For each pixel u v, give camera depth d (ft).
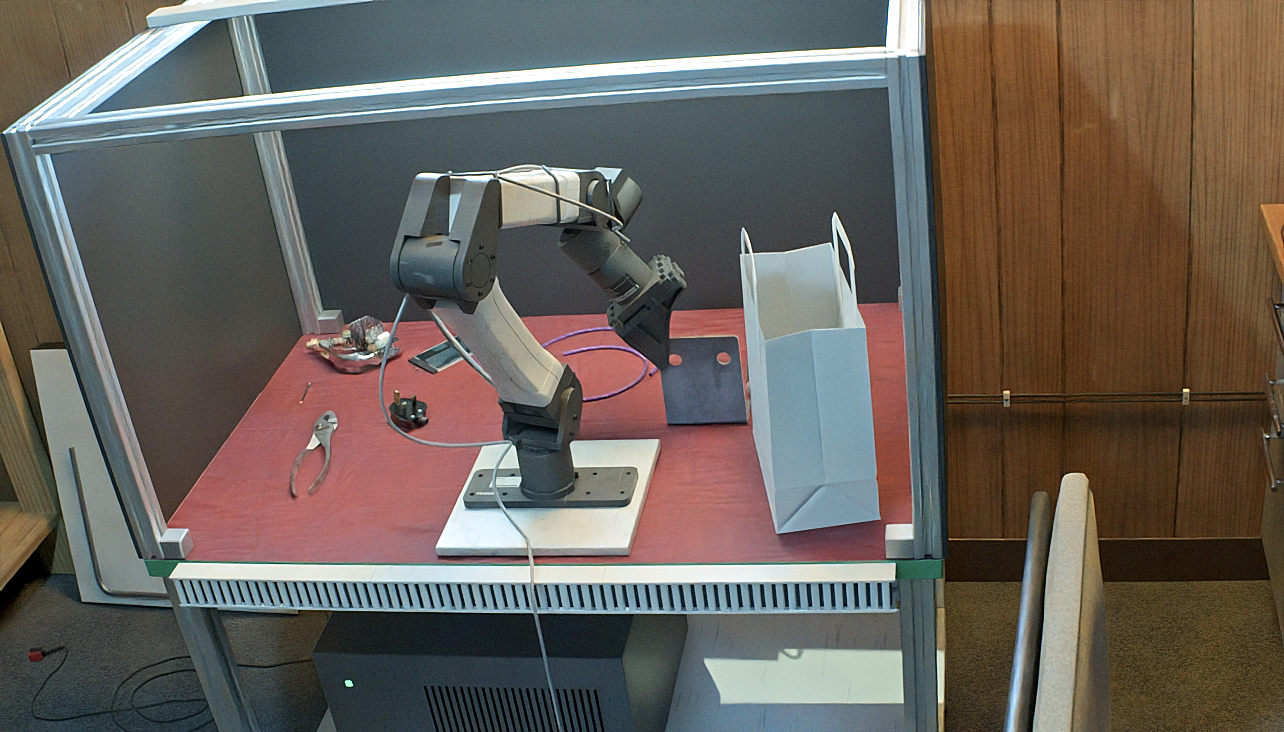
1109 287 7.885
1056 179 7.650
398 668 6.500
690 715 7.165
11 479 9.894
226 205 6.713
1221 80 7.206
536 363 5.532
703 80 4.577
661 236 7.025
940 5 7.325
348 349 7.011
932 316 4.822
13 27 8.389
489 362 5.416
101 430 5.606
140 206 5.965
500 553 5.626
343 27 6.751
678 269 6.016
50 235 5.206
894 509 5.577
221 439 6.612
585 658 6.298
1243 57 7.124
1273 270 7.639
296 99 4.808
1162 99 7.322
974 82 7.486
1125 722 7.744
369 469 6.295
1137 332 7.979
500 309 5.282
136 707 8.840
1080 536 4.400
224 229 6.691
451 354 7.079
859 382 5.264
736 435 6.170
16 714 8.917
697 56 6.565
